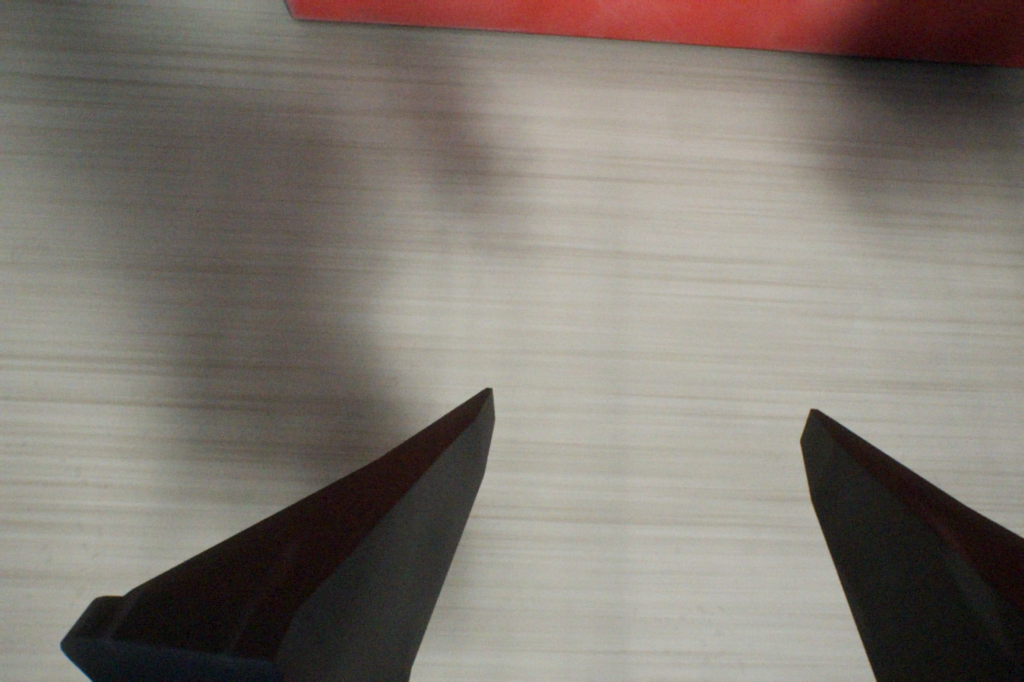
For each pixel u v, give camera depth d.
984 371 0.241
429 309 0.237
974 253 0.258
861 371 0.238
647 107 0.274
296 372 0.226
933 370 0.240
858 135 0.275
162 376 0.223
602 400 0.229
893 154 0.273
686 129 0.271
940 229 0.261
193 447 0.216
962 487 0.225
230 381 0.224
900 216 0.262
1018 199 0.268
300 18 0.274
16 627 0.195
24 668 0.191
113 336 0.227
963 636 0.081
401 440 0.220
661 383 0.232
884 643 0.100
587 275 0.245
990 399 0.237
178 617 0.069
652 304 0.243
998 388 0.239
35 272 0.234
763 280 0.249
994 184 0.270
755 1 0.258
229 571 0.076
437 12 0.269
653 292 0.244
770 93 0.280
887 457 0.108
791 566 0.213
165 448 0.215
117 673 0.073
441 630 0.201
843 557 0.113
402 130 0.263
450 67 0.275
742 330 0.241
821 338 0.242
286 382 0.225
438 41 0.280
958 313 0.249
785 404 0.232
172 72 0.267
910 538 0.092
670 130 0.270
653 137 0.269
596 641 0.202
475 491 0.130
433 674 0.197
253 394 0.223
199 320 0.231
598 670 0.199
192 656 0.067
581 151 0.264
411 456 0.106
